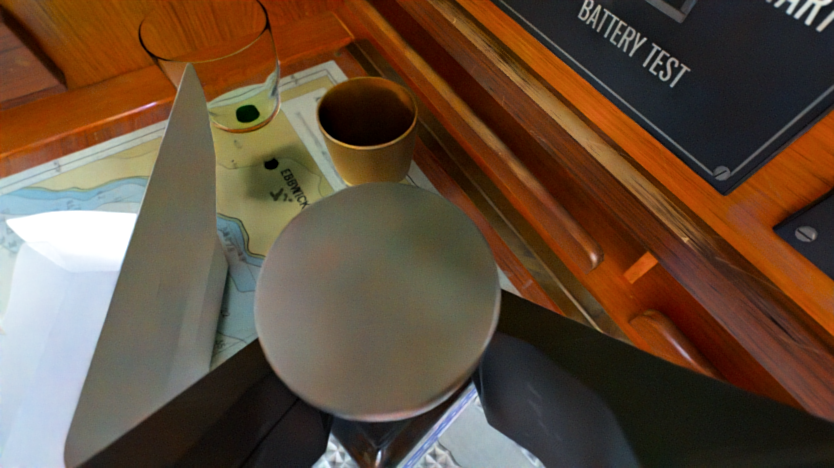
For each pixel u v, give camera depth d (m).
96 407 0.111
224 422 0.063
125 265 0.123
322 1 0.515
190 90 0.172
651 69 0.148
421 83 0.445
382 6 0.533
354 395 0.056
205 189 0.212
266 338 0.060
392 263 0.065
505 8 0.195
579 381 0.059
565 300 0.331
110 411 0.118
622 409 0.052
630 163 0.169
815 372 0.135
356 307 0.062
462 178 0.391
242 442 0.067
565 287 0.334
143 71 0.454
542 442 0.074
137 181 0.377
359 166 0.306
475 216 0.370
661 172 0.163
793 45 0.112
